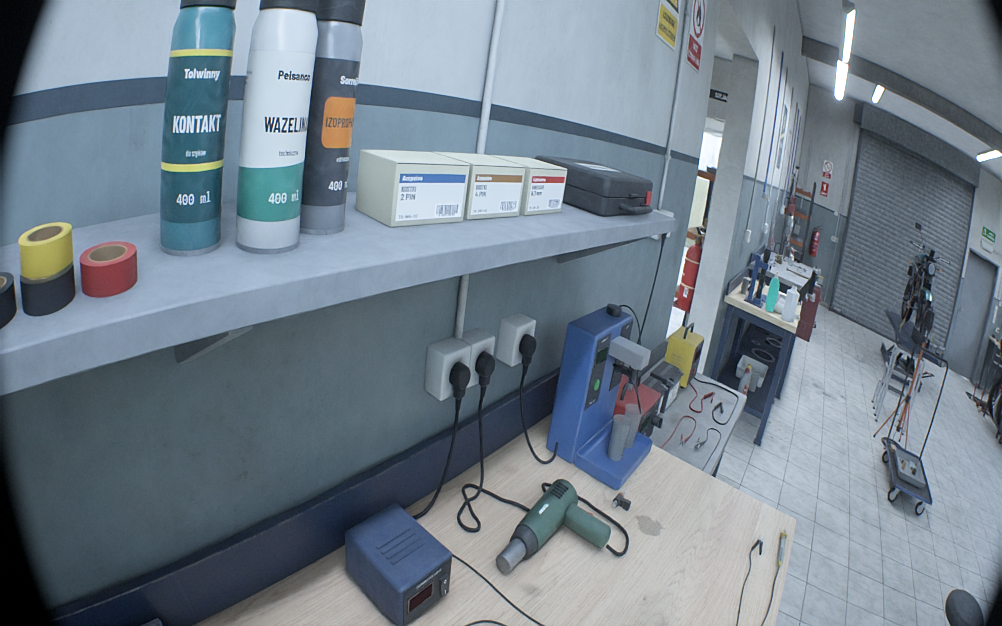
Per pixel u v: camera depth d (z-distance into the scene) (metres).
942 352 6.691
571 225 0.753
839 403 4.384
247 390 0.620
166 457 0.517
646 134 1.533
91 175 0.361
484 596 0.789
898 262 7.255
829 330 6.923
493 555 0.879
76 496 0.390
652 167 1.642
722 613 0.807
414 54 0.719
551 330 1.323
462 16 0.775
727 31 2.564
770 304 3.311
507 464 1.136
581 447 1.193
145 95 0.397
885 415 4.306
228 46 0.335
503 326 1.110
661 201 1.754
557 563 0.889
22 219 0.285
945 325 6.642
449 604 0.757
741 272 3.876
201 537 0.583
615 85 1.279
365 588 0.715
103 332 0.228
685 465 1.252
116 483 0.448
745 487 2.917
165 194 0.333
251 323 0.335
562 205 0.903
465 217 0.642
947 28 2.734
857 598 2.000
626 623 0.778
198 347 0.415
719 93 5.879
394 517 0.783
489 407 1.124
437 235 0.549
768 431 3.635
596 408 1.214
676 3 1.496
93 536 0.414
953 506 2.755
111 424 0.436
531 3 0.909
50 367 0.192
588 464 1.149
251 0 0.475
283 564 0.693
